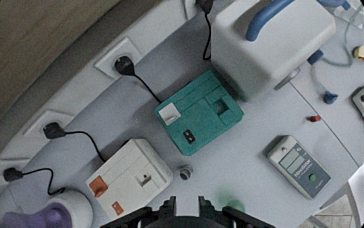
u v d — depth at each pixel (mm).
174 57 520
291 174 398
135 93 524
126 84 533
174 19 394
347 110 422
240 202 438
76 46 342
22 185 550
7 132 346
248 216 146
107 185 405
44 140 429
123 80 536
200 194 456
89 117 539
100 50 332
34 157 549
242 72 339
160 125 499
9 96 56
